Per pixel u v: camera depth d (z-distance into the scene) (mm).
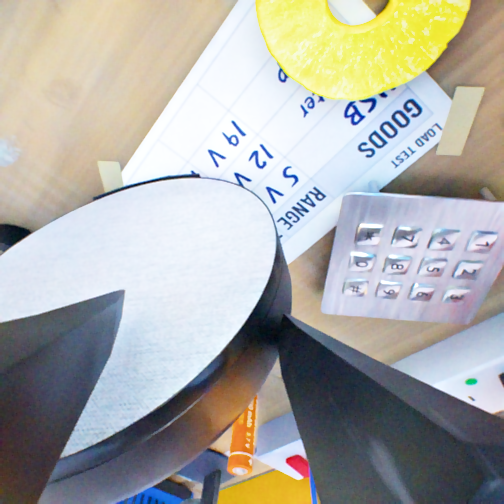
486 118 183
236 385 118
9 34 177
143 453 105
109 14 169
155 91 188
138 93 189
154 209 189
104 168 214
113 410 104
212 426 116
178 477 463
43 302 154
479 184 204
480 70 171
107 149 208
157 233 171
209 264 143
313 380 104
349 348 102
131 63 181
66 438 90
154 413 101
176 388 104
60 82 189
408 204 193
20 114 200
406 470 70
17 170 221
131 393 107
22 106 197
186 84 184
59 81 188
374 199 193
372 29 155
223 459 410
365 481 80
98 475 104
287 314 131
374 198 193
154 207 191
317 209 220
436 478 64
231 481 458
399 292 228
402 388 79
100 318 95
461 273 215
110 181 219
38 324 77
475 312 234
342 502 87
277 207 221
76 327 80
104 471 103
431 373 271
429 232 202
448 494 61
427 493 65
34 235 205
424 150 194
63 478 101
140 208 195
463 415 71
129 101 192
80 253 176
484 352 252
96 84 188
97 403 108
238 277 133
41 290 161
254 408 323
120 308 117
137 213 191
